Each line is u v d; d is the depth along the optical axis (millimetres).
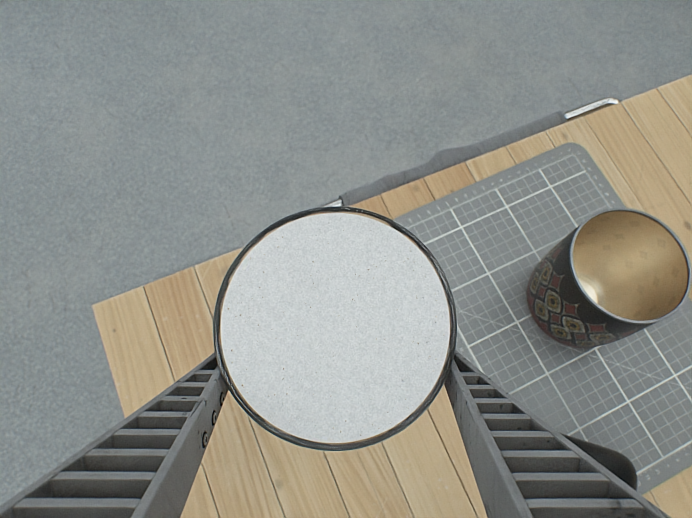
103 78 1610
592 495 109
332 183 1528
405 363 156
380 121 1602
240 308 157
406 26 1722
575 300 400
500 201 524
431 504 435
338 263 160
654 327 489
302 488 435
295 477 437
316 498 433
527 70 1685
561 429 456
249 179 1521
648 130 561
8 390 1307
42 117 1558
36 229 1445
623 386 470
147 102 1589
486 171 537
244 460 440
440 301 160
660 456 452
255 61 1653
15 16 1670
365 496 435
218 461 438
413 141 1584
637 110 569
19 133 1537
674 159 551
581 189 532
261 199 1502
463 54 1695
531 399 463
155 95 1598
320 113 1602
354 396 153
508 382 467
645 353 481
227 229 1468
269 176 1526
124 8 1698
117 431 122
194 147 1547
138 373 459
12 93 1580
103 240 1443
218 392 151
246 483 434
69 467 109
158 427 130
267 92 1618
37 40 1644
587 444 407
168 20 1690
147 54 1645
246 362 154
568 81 1678
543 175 536
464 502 436
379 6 1744
